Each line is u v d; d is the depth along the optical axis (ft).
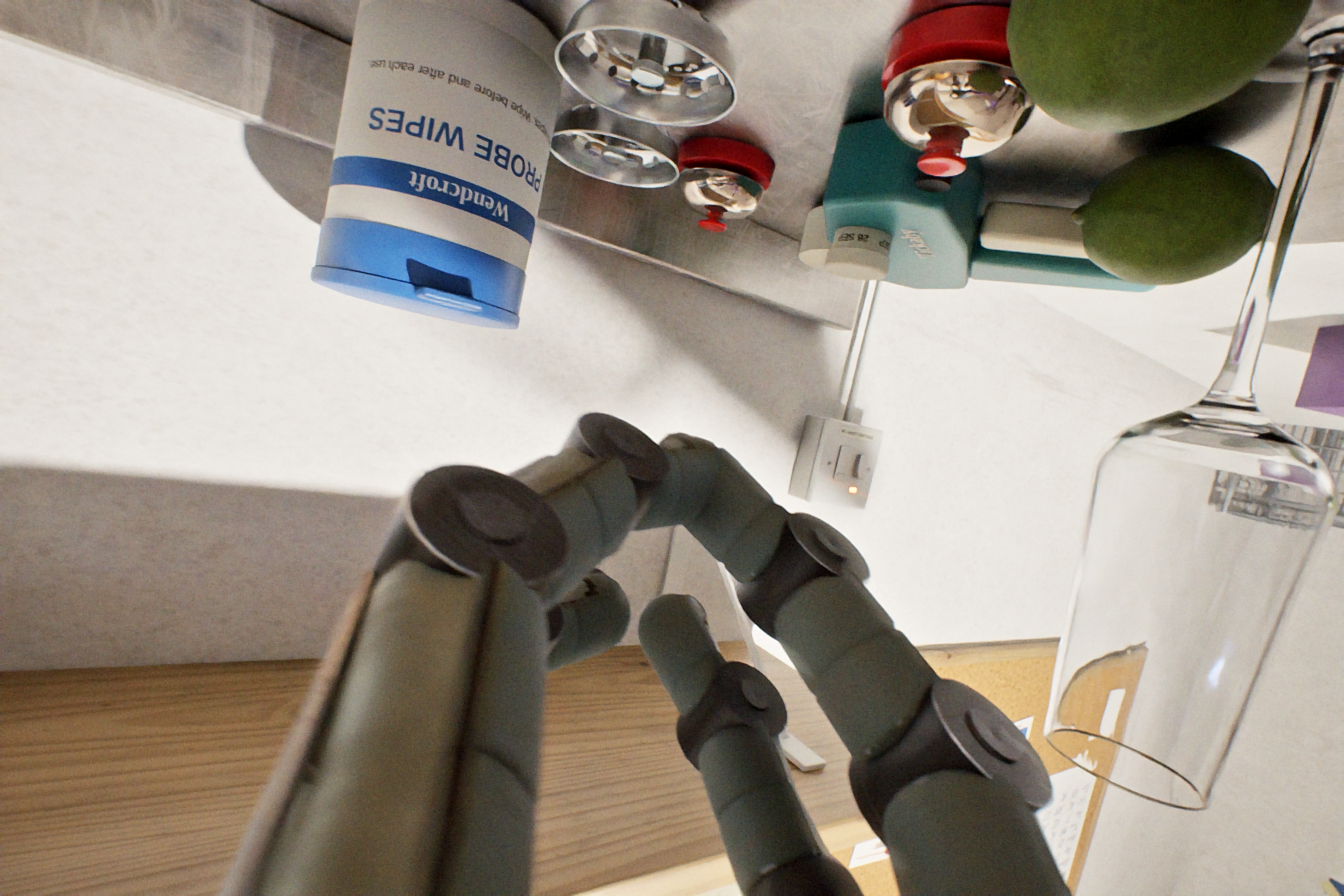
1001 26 0.753
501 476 0.234
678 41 0.783
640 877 1.018
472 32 0.917
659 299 1.765
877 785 0.271
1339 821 4.757
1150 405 3.486
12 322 1.106
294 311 1.321
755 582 0.345
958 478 2.670
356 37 0.962
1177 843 5.284
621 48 0.950
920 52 0.805
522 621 0.184
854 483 2.163
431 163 0.927
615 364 1.732
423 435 1.503
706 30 0.804
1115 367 3.199
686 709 0.413
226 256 1.244
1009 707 3.205
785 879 0.320
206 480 1.296
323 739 0.250
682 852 1.090
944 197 1.029
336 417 1.399
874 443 2.178
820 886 0.314
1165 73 0.521
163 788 0.985
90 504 1.207
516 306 1.089
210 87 1.123
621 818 1.143
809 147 1.241
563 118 1.173
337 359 1.379
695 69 0.964
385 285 0.933
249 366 1.298
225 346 1.271
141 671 1.269
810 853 0.330
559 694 1.537
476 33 0.919
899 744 0.269
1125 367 3.254
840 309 2.022
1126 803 4.468
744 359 1.960
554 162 1.463
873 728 0.276
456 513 0.205
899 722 0.270
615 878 1.000
